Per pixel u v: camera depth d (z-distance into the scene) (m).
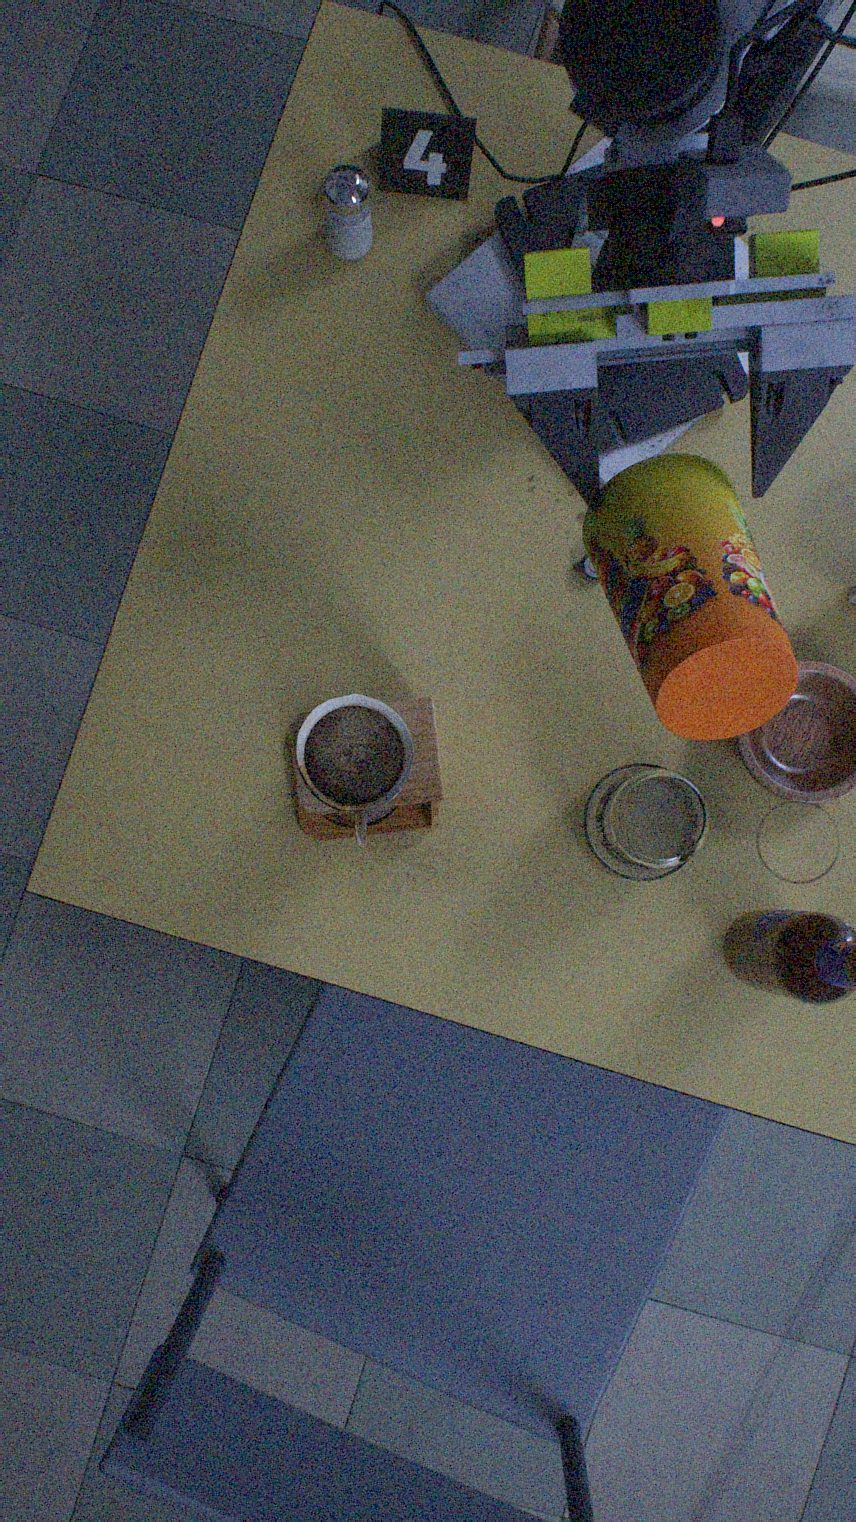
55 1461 1.616
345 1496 0.930
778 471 0.612
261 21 1.792
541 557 0.966
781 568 0.966
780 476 0.972
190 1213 1.646
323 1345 1.633
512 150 0.994
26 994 1.669
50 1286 1.637
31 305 1.752
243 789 0.949
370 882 0.943
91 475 1.732
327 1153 1.205
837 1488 1.619
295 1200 1.201
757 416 0.597
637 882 0.944
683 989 0.938
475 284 0.966
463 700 0.956
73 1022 1.666
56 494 1.729
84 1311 1.634
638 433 0.946
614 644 0.960
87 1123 1.655
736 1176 1.654
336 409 0.975
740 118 0.482
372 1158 1.204
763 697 0.574
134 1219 1.645
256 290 0.983
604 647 0.960
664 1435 1.624
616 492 0.622
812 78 0.790
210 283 1.756
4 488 1.729
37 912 1.679
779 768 0.938
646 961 0.939
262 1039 1.666
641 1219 1.201
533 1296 1.194
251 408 0.974
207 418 0.973
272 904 0.941
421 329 0.981
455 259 0.986
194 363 1.746
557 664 0.958
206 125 1.777
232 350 0.978
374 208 0.989
